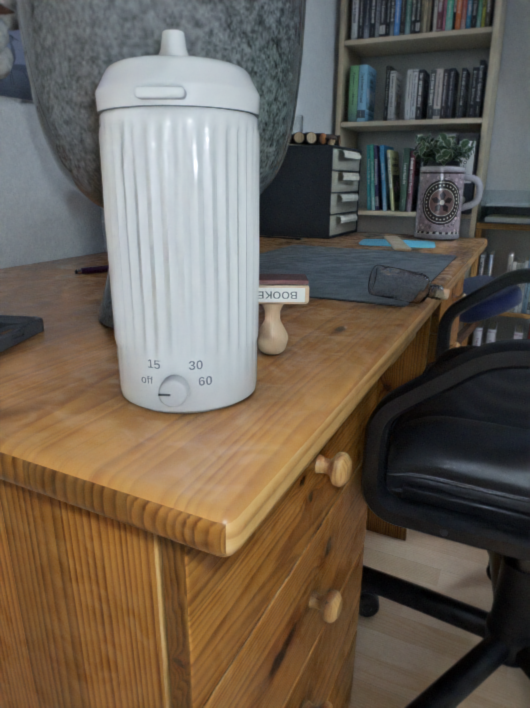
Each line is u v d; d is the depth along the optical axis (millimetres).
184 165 307
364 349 500
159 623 338
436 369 600
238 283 346
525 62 2223
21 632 419
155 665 352
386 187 2368
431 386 591
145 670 358
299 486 481
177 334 338
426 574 1278
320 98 2224
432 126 2284
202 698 361
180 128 299
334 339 531
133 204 319
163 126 299
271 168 529
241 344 362
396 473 687
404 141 2499
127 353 356
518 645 913
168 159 305
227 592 373
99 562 347
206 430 335
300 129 2087
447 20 2069
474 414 749
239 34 433
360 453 682
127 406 369
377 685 991
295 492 473
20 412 357
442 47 2257
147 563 326
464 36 2080
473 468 649
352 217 1595
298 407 370
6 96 924
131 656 361
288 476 305
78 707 413
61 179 1073
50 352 483
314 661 627
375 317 620
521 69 2236
